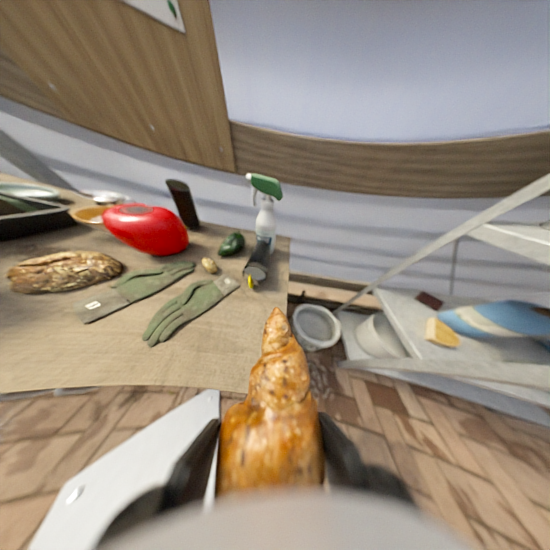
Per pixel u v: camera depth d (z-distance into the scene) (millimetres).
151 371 217
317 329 863
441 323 584
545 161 413
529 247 375
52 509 623
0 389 209
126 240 318
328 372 926
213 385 210
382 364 630
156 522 52
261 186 301
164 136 420
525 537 732
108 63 362
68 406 765
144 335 243
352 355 861
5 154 593
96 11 328
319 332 852
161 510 52
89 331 250
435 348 537
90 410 755
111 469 654
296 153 404
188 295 292
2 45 393
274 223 362
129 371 217
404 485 53
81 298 287
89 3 326
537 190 389
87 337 244
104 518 607
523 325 487
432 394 948
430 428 847
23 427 738
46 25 356
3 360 227
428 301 681
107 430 717
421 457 776
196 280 344
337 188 458
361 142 380
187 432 701
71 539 595
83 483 643
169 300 298
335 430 70
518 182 440
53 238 389
